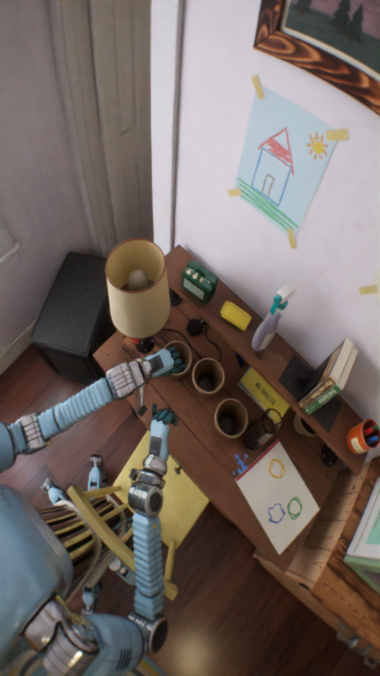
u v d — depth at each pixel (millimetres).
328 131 418
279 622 1136
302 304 745
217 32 429
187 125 668
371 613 557
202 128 640
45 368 1715
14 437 584
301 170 518
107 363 979
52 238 1476
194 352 1027
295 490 818
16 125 899
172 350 766
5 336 1549
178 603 1183
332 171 465
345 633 863
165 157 790
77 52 808
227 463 858
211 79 524
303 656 1023
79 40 769
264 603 1193
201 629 1120
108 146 1249
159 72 589
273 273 767
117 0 724
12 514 407
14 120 875
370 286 537
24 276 1448
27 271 1448
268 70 422
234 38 417
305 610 1162
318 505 803
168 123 691
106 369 969
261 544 746
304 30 313
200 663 1023
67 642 281
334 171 462
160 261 741
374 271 511
